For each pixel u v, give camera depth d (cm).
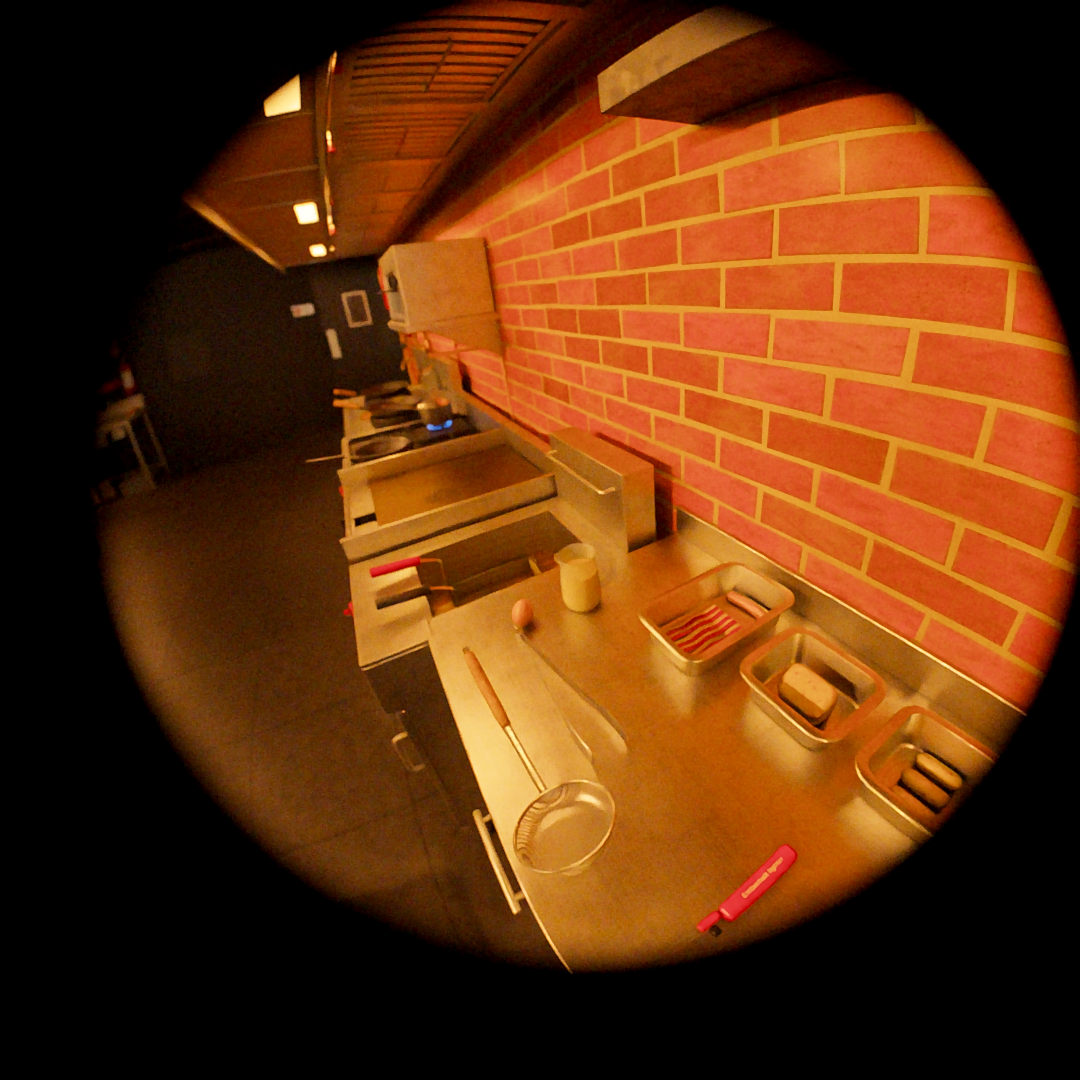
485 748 61.6
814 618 77.0
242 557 287.7
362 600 99.0
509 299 164.8
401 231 319.7
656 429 105.9
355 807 131.7
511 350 179.8
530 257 139.0
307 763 146.7
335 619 222.5
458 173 174.7
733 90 52.5
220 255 441.5
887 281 51.0
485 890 108.2
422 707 91.2
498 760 59.7
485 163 147.7
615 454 108.2
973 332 44.1
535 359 159.5
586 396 132.7
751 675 61.7
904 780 47.9
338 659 196.0
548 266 129.4
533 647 78.7
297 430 552.5
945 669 56.1
